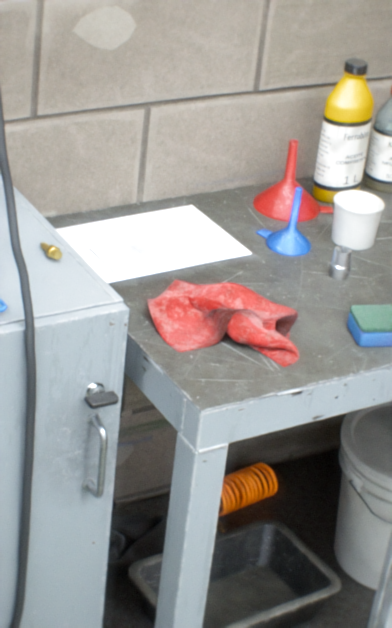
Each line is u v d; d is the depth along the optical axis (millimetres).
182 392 1785
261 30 2238
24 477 1817
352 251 2177
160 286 2019
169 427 2574
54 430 1820
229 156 2329
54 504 1887
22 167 2135
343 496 2427
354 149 2277
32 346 1711
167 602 1942
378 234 2239
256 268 2096
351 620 2362
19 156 2123
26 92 2071
